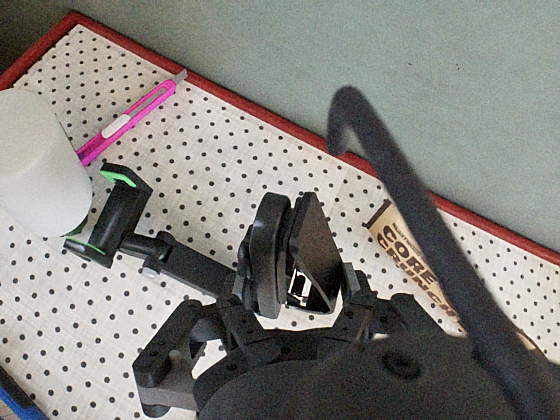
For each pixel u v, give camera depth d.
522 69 0.256
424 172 0.375
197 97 0.393
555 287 0.374
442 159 0.352
